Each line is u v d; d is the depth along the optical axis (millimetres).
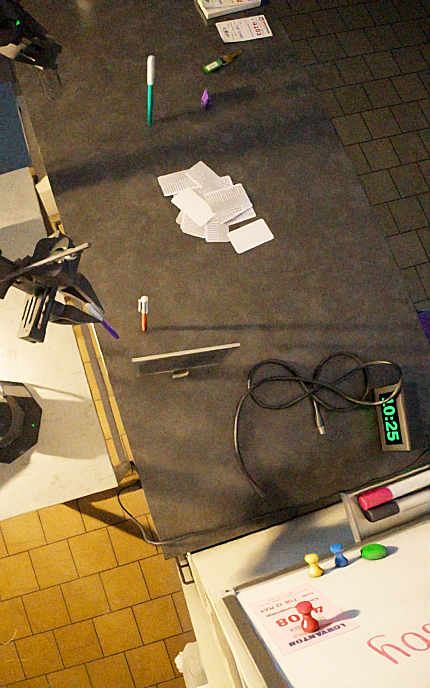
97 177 731
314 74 1955
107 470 859
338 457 674
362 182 1883
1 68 1959
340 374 690
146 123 744
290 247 715
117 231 718
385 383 688
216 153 737
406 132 1918
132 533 1701
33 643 1650
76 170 733
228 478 670
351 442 677
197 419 681
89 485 856
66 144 739
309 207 725
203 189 725
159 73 758
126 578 1681
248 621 363
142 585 1677
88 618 1662
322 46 1977
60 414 872
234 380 688
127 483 1724
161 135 741
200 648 938
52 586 1676
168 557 656
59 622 1660
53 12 777
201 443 677
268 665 282
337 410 675
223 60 762
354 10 2008
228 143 739
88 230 719
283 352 694
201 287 706
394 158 1900
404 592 319
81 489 855
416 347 695
